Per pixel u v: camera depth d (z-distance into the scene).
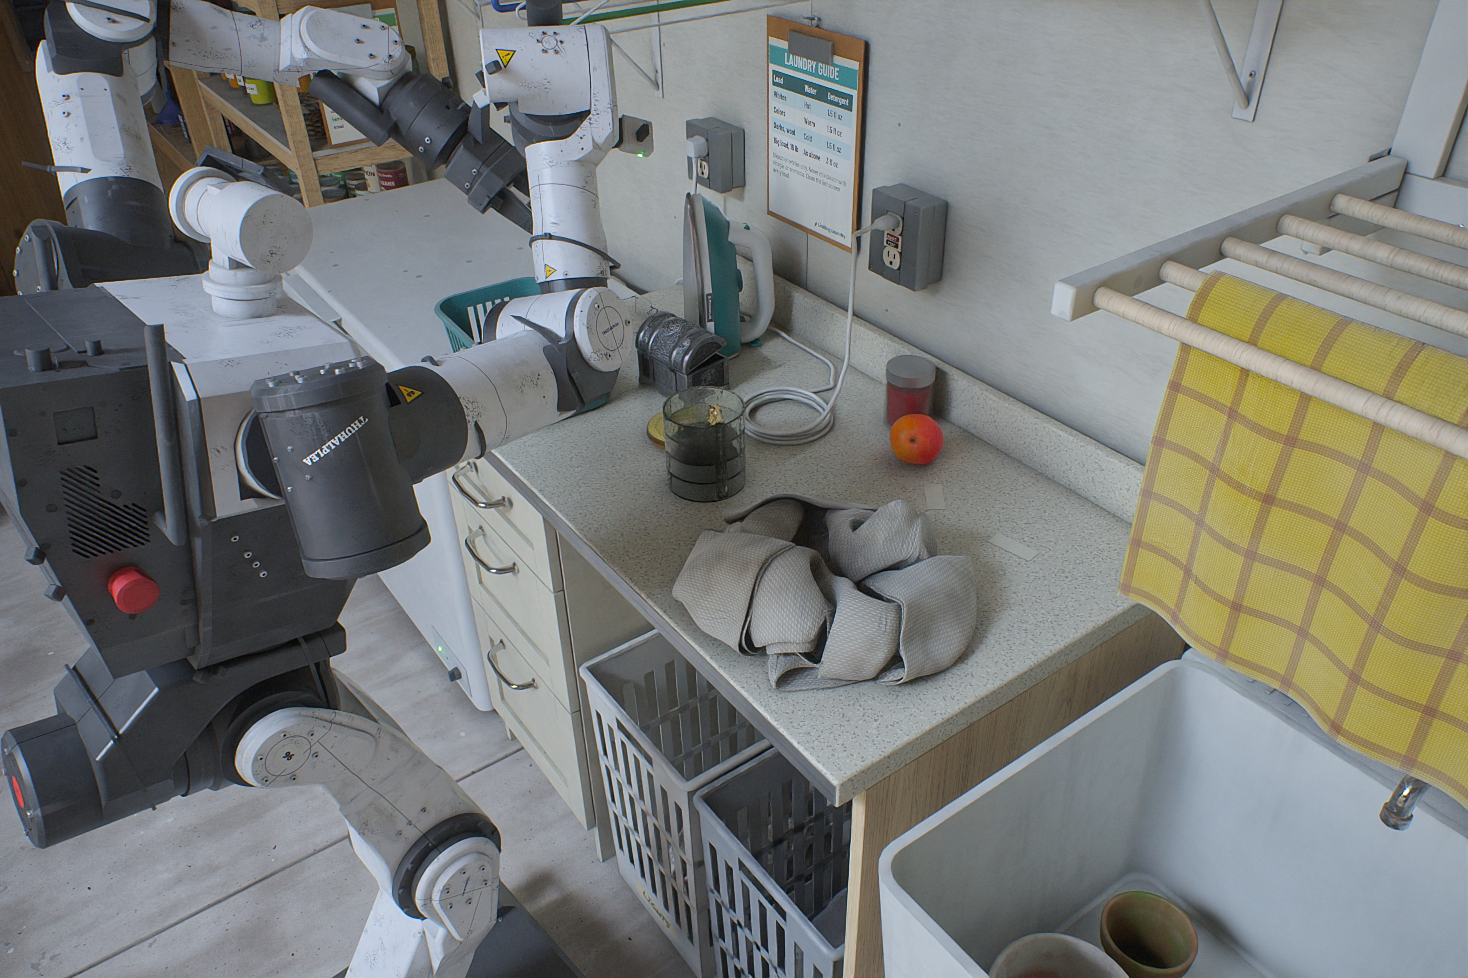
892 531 1.259
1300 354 0.782
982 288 1.554
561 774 2.068
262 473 0.882
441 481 2.052
